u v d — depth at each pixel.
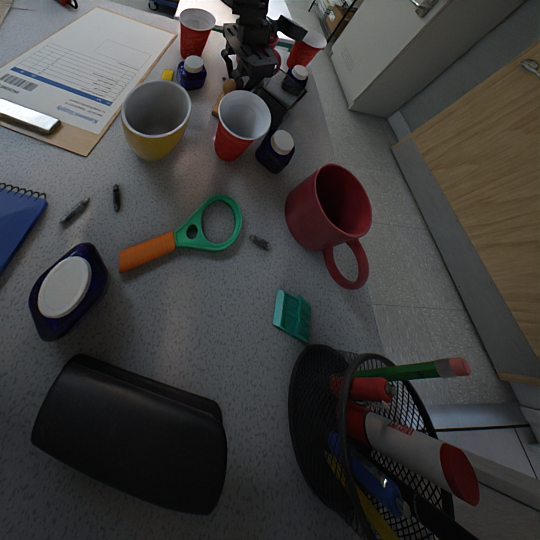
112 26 0.508
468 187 1.082
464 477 0.112
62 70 0.383
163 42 0.518
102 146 0.313
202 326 0.211
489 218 0.970
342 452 0.131
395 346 0.801
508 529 0.197
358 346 0.228
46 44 0.414
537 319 0.756
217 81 0.479
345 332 0.235
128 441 0.131
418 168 1.354
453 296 0.979
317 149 0.417
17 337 0.174
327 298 0.254
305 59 0.546
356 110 1.804
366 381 0.144
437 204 1.192
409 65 1.485
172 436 0.136
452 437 0.662
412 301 0.925
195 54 0.488
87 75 0.391
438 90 1.510
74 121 0.324
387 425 0.150
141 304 0.210
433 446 0.125
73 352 0.177
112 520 0.131
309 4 3.378
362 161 1.442
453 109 1.259
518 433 0.700
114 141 0.323
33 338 0.177
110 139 0.324
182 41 0.469
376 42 1.668
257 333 0.217
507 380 0.773
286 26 0.368
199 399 0.174
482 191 1.024
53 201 0.250
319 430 0.152
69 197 0.258
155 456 0.129
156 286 0.223
